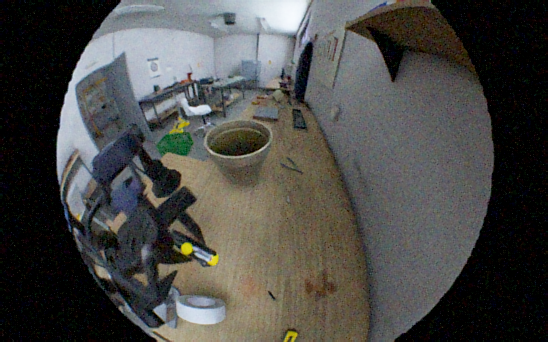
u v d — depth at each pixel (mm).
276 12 1837
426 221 129
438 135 128
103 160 55
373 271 222
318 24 997
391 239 216
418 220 153
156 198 450
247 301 189
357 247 318
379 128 348
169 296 126
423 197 157
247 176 430
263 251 312
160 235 58
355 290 201
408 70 184
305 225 389
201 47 3465
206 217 366
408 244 154
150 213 72
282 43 4217
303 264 286
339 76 653
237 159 320
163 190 484
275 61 4839
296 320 149
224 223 363
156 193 463
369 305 142
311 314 161
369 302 151
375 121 369
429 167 153
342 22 488
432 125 143
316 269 273
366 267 258
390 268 170
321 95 1006
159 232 58
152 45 1465
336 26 583
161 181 453
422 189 165
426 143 165
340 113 658
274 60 4808
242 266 268
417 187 181
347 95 573
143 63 1492
